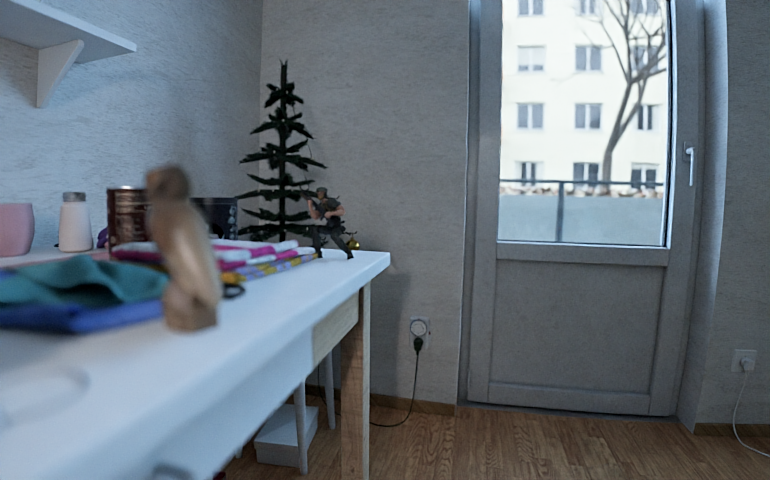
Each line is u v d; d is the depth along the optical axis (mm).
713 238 1130
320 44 1350
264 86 1416
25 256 511
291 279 434
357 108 1336
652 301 1263
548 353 1363
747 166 1052
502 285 1386
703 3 1138
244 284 402
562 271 1331
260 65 1410
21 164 609
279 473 1005
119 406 154
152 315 276
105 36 602
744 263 1074
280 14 1379
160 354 213
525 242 1339
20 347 202
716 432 1111
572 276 1324
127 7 807
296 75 1381
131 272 350
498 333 1402
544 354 1367
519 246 1335
